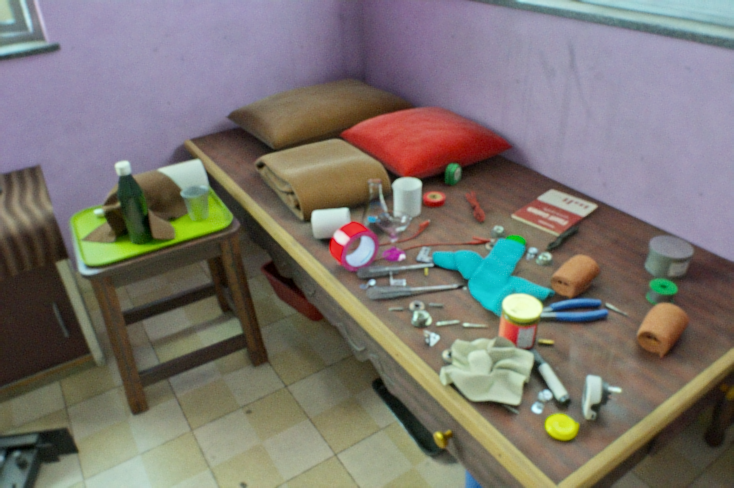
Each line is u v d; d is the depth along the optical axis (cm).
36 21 178.3
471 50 186.2
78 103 187.6
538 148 175.0
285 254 158.7
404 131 176.4
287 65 224.4
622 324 113.8
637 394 97.7
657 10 138.4
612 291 123.3
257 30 211.3
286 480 143.7
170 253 145.3
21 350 165.4
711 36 118.0
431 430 112.1
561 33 153.8
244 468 147.2
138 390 159.6
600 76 147.8
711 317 114.4
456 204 160.4
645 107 139.6
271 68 221.2
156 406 166.5
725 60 119.4
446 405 100.4
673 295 121.2
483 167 181.4
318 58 230.6
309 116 193.5
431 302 122.5
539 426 92.8
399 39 217.7
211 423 160.5
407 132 175.6
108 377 177.4
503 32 171.7
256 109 202.2
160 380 163.4
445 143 171.2
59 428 146.4
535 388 100.0
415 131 175.5
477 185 170.4
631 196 151.6
